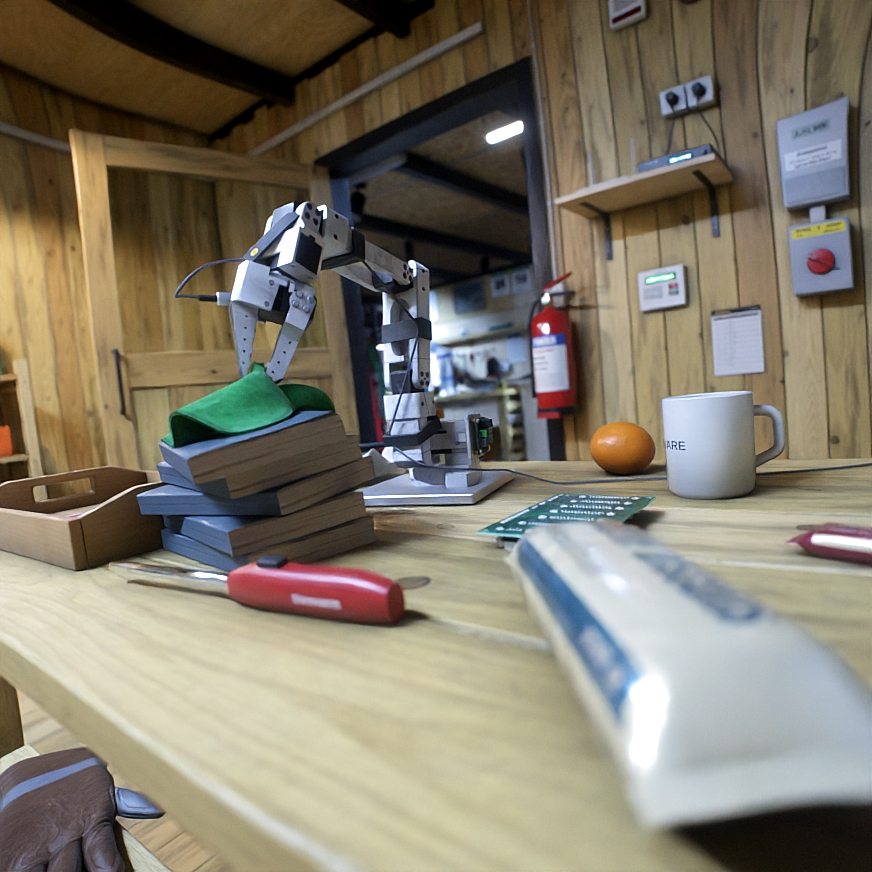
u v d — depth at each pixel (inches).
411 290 24.89
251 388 17.99
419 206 194.26
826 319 64.27
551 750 7.04
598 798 6.07
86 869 20.66
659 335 76.28
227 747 7.71
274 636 11.57
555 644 8.33
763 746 4.94
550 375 79.45
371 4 86.33
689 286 73.19
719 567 12.99
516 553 11.25
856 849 5.14
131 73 103.69
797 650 5.34
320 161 110.37
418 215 204.15
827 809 5.51
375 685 9.16
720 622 5.89
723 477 19.50
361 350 117.00
